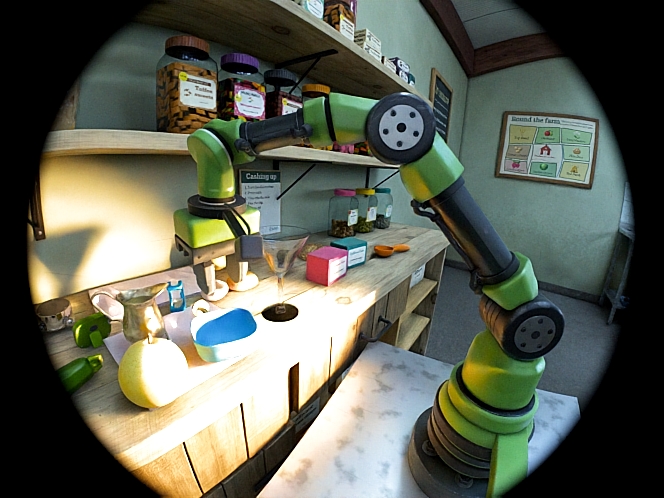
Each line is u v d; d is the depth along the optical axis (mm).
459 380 335
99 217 558
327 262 656
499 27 2274
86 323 361
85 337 368
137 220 630
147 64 558
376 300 691
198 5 475
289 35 636
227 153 281
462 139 3156
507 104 2774
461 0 1883
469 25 2266
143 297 407
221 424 356
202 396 326
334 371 605
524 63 2554
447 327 2116
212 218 296
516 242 3009
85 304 499
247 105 595
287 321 514
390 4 1320
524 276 253
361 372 575
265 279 696
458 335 2010
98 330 389
